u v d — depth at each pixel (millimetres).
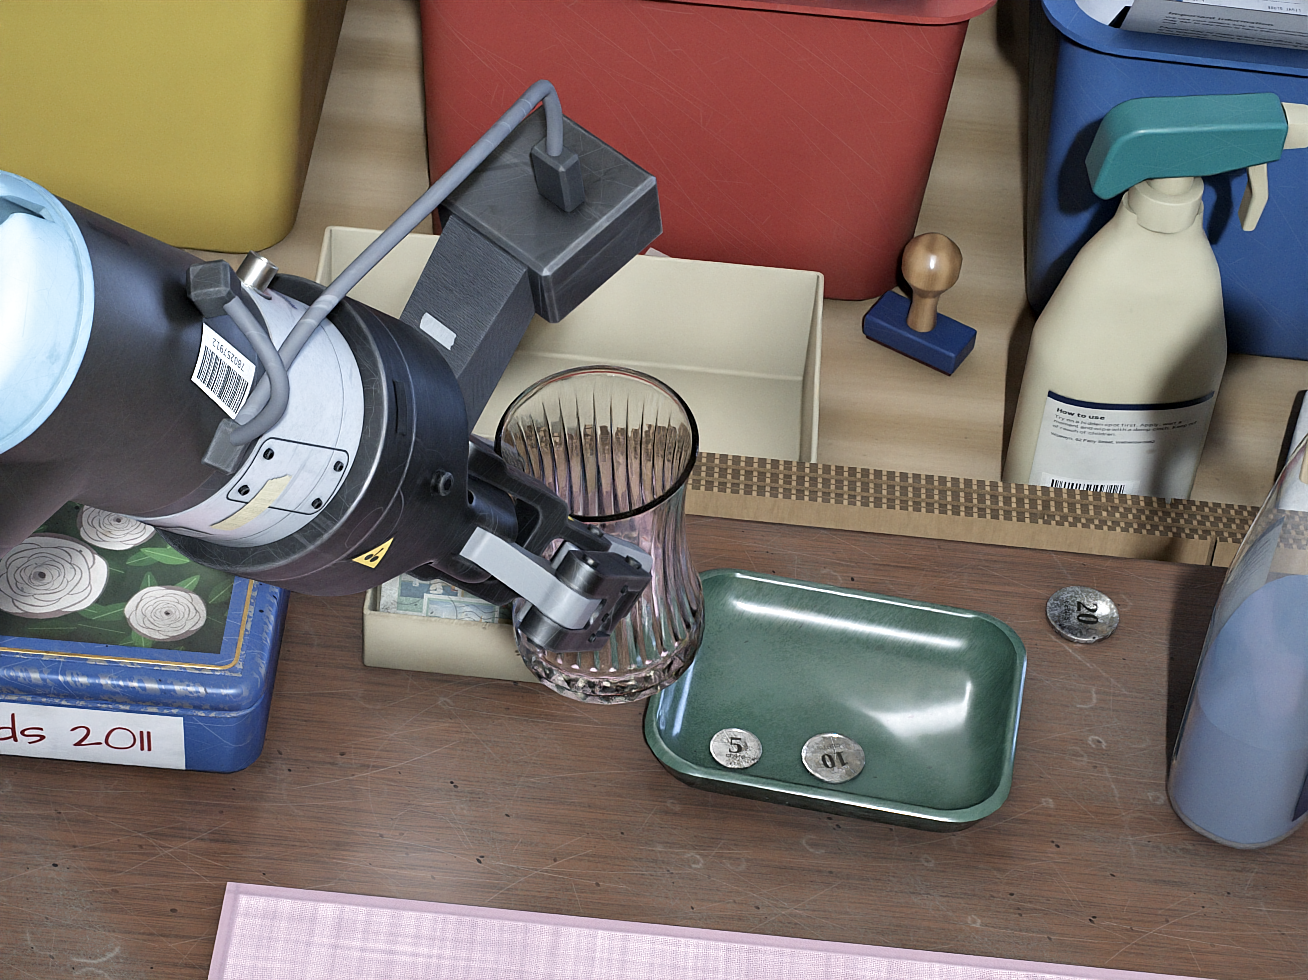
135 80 1645
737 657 1247
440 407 821
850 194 1682
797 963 1151
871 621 1257
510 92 1645
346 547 806
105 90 1652
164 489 748
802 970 1149
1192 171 1487
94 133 1675
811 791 1184
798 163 1668
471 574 848
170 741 1179
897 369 1711
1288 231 1665
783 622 1259
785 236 1707
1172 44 1575
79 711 1170
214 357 737
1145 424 1578
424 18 1630
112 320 701
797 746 1218
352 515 796
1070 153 1647
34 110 1666
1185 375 1560
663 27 1607
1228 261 1684
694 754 1211
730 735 1218
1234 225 1665
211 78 1640
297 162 1713
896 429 1679
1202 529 1531
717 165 1673
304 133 1725
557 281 839
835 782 1206
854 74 1622
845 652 1253
